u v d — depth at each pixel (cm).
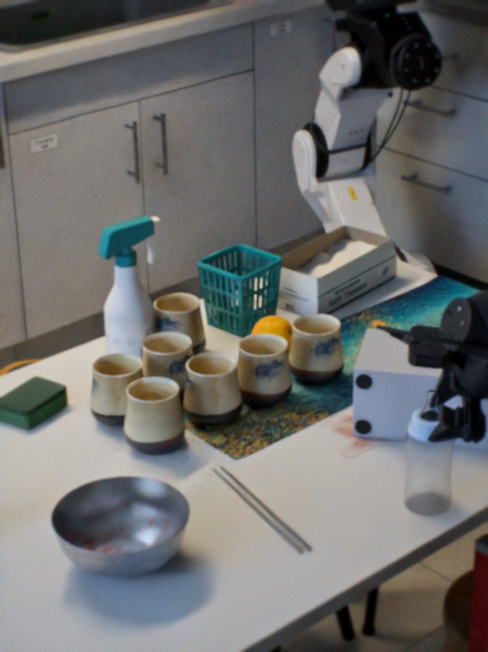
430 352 171.3
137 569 170.7
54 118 356.5
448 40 387.1
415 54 322.3
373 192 372.7
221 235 408.3
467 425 172.5
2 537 183.9
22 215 359.4
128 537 182.1
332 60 343.1
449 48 387.7
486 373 172.0
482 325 165.5
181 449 202.6
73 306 379.9
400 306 243.1
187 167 391.3
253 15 384.4
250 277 228.1
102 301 386.2
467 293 246.9
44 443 204.8
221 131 395.5
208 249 406.6
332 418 209.7
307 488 193.0
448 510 187.6
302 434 205.8
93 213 374.4
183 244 399.5
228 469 197.7
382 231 365.7
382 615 287.1
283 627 166.8
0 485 195.0
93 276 381.3
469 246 404.5
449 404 199.3
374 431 203.8
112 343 221.5
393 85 330.8
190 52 379.1
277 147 412.1
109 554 168.4
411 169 412.3
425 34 328.4
